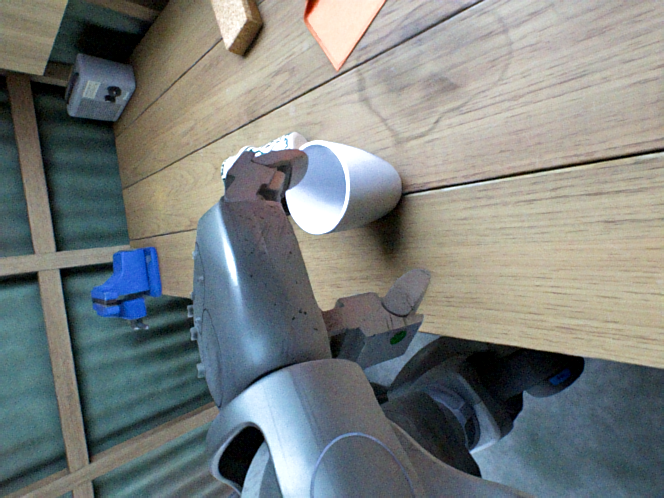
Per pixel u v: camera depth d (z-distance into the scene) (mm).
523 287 299
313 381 103
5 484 903
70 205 1010
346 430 93
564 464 1084
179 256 797
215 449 102
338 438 91
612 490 1005
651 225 238
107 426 1059
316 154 339
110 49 949
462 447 384
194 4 621
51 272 939
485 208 313
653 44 227
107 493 1051
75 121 1029
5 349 905
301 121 466
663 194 232
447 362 515
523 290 299
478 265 323
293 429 92
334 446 89
